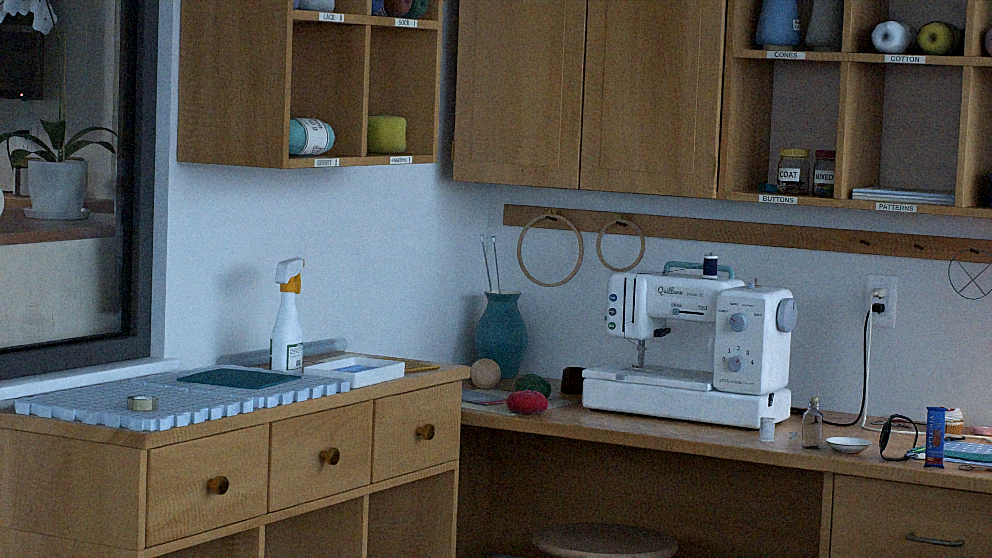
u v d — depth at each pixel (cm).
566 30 462.9
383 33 436.6
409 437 416.9
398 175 468.4
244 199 417.6
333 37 410.5
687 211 481.6
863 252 460.5
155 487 345.7
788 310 434.7
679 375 448.7
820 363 468.8
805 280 469.2
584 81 462.8
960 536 397.6
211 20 391.0
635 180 457.5
